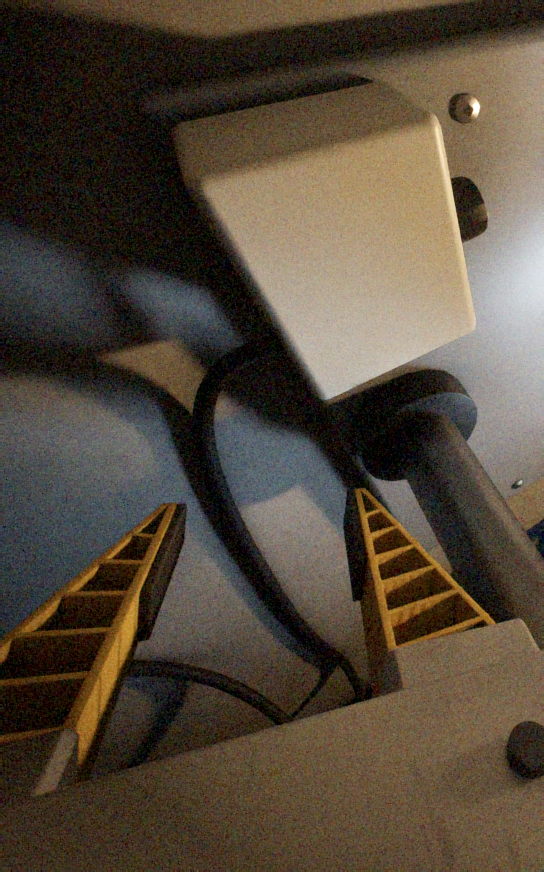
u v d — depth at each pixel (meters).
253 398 0.197
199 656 0.278
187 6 0.119
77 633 0.078
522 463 0.342
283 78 0.128
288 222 0.111
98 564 0.094
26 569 0.182
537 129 0.183
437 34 0.157
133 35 0.117
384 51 0.143
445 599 0.101
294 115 0.118
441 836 0.050
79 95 0.117
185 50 0.124
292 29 0.134
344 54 0.145
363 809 0.051
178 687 0.283
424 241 0.136
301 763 0.054
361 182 0.115
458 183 0.152
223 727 0.343
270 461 0.223
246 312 0.174
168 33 0.120
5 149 0.115
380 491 0.261
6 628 0.192
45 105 0.115
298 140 0.106
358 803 0.052
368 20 0.144
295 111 0.120
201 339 0.170
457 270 0.149
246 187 0.101
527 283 0.232
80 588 0.089
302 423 0.221
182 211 0.144
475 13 0.160
